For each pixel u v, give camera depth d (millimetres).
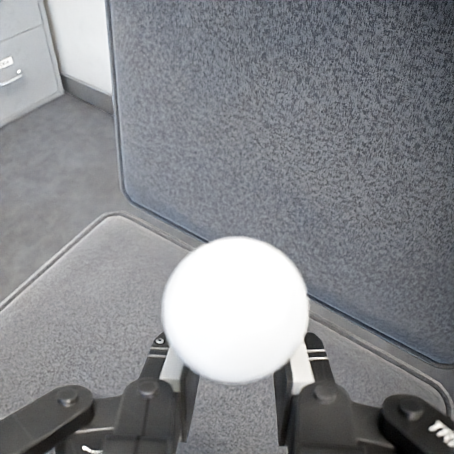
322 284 335
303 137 278
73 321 400
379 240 267
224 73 294
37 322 407
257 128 302
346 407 70
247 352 58
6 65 1471
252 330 59
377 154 240
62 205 1210
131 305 399
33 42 1498
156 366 106
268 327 59
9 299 443
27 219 1186
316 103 258
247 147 316
